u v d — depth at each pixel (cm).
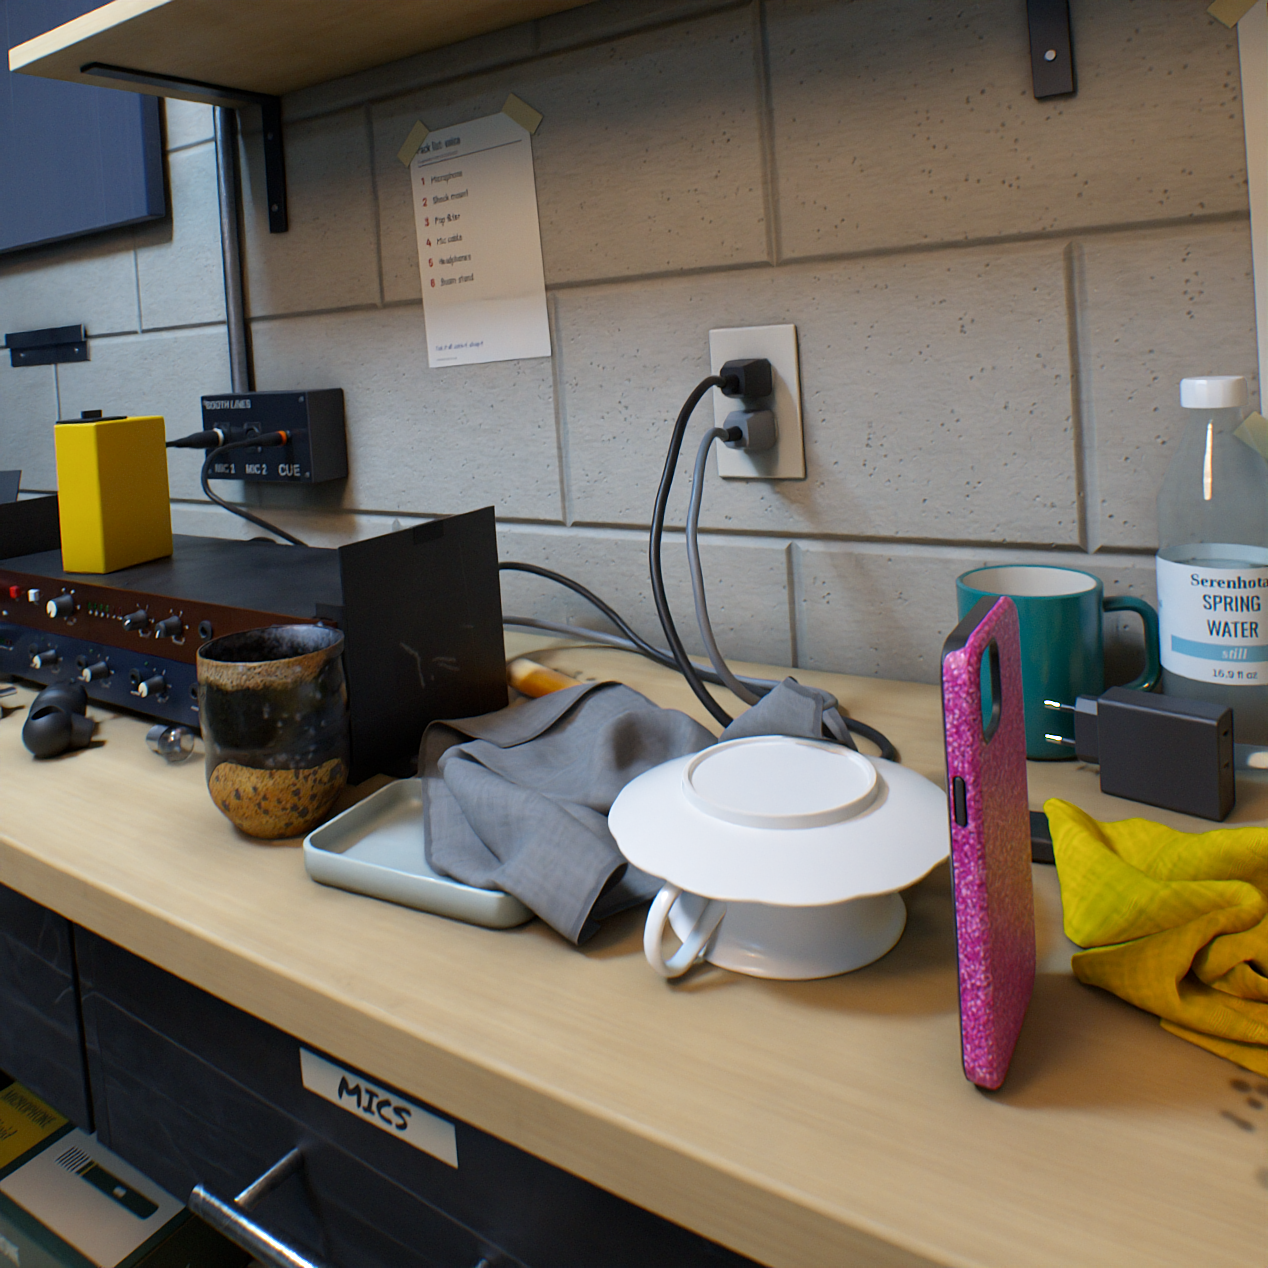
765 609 78.1
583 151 85.2
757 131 76.3
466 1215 39.0
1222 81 59.2
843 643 74.7
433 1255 40.3
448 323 94.6
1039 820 47.7
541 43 87.0
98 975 53.9
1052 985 37.6
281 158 105.9
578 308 86.4
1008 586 63.8
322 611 61.4
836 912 40.3
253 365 111.0
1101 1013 35.8
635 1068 35.0
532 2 82.4
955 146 68.3
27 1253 74.3
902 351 71.1
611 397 85.0
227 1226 41.0
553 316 87.9
